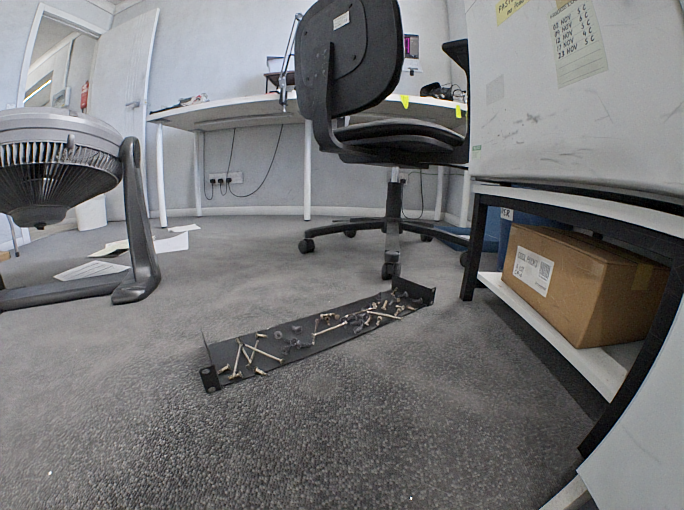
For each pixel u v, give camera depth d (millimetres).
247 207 1947
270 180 1888
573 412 227
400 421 264
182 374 313
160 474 165
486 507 147
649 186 116
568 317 277
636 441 59
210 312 493
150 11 1250
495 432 231
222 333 426
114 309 456
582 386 265
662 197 122
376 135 664
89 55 1416
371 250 993
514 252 449
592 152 179
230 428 241
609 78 127
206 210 1957
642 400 65
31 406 162
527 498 143
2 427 105
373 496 176
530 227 420
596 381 195
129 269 648
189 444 209
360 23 464
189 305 514
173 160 1836
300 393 307
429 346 409
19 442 107
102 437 178
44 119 234
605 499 60
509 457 194
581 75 163
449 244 1093
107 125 401
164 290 576
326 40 548
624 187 153
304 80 676
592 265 237
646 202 173
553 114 227
